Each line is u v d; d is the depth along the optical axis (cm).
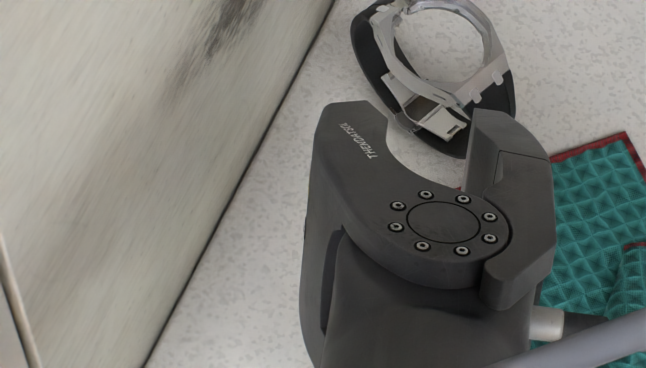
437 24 69.3
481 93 60.6
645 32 70.7
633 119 68.3
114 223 45.7
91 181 41.2
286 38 61.6
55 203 38.7
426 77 67.8
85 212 41.9
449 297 44.5
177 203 53.7
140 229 49.6
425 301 44.2
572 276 63.8
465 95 60.1
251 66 56.7
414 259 44.3
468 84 60.2
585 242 64.7
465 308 44.1
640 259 63.6
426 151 66.0
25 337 41.9
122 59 39.3
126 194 45.7
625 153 67.1
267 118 65.0
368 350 42.2
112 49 38.0
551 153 66.8
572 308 63.1
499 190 48.0
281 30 59.8
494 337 43.5
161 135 47.0
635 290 62.3
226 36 50.4
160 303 58.3
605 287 63.8
